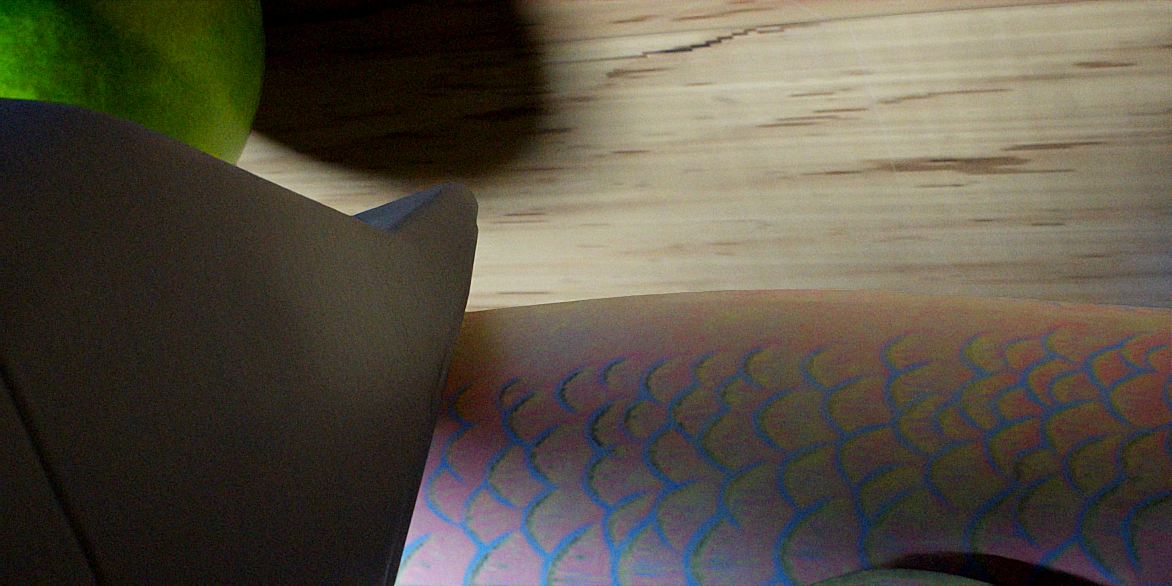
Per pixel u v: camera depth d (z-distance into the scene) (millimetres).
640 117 230
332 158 258
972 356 99
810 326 103
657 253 246
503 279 262
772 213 232
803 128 221
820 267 236
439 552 101
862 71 211
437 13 231
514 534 100
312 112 253
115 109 201
